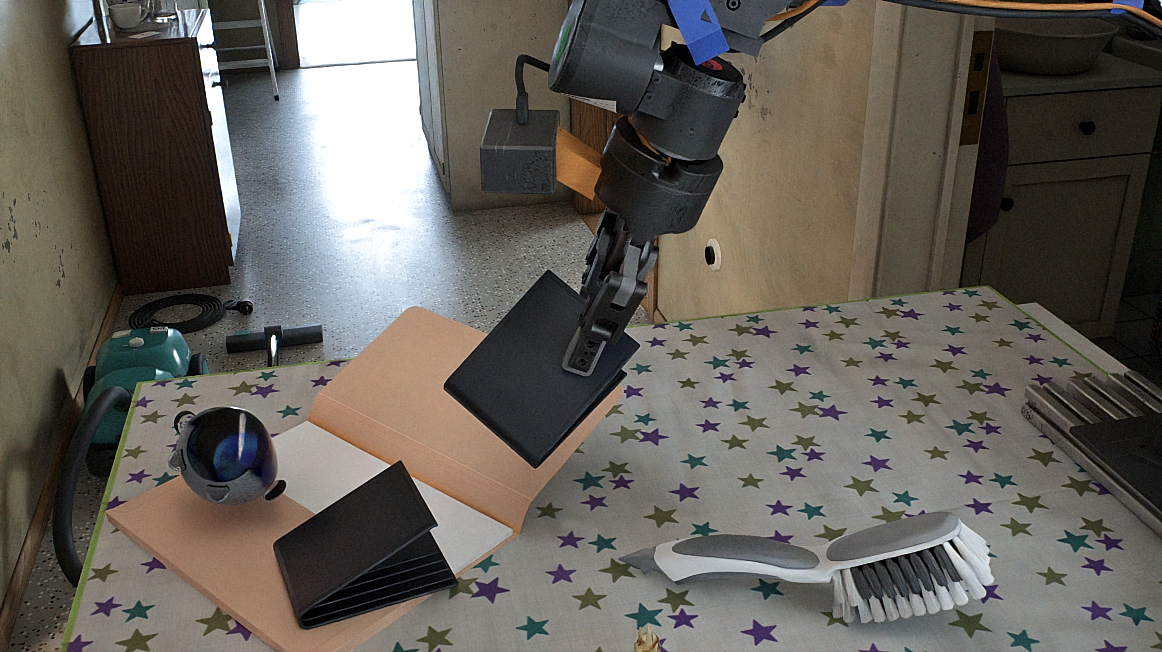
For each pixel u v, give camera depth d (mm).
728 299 2570
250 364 3009
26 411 2342
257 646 728
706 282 2715
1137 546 805
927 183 1754
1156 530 815
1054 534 821
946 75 1679
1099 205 2671
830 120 1928
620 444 949
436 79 3897
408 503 764
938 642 720
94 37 3191
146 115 3222
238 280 3537
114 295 3331
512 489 848
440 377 965
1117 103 2546
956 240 1815
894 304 1195
